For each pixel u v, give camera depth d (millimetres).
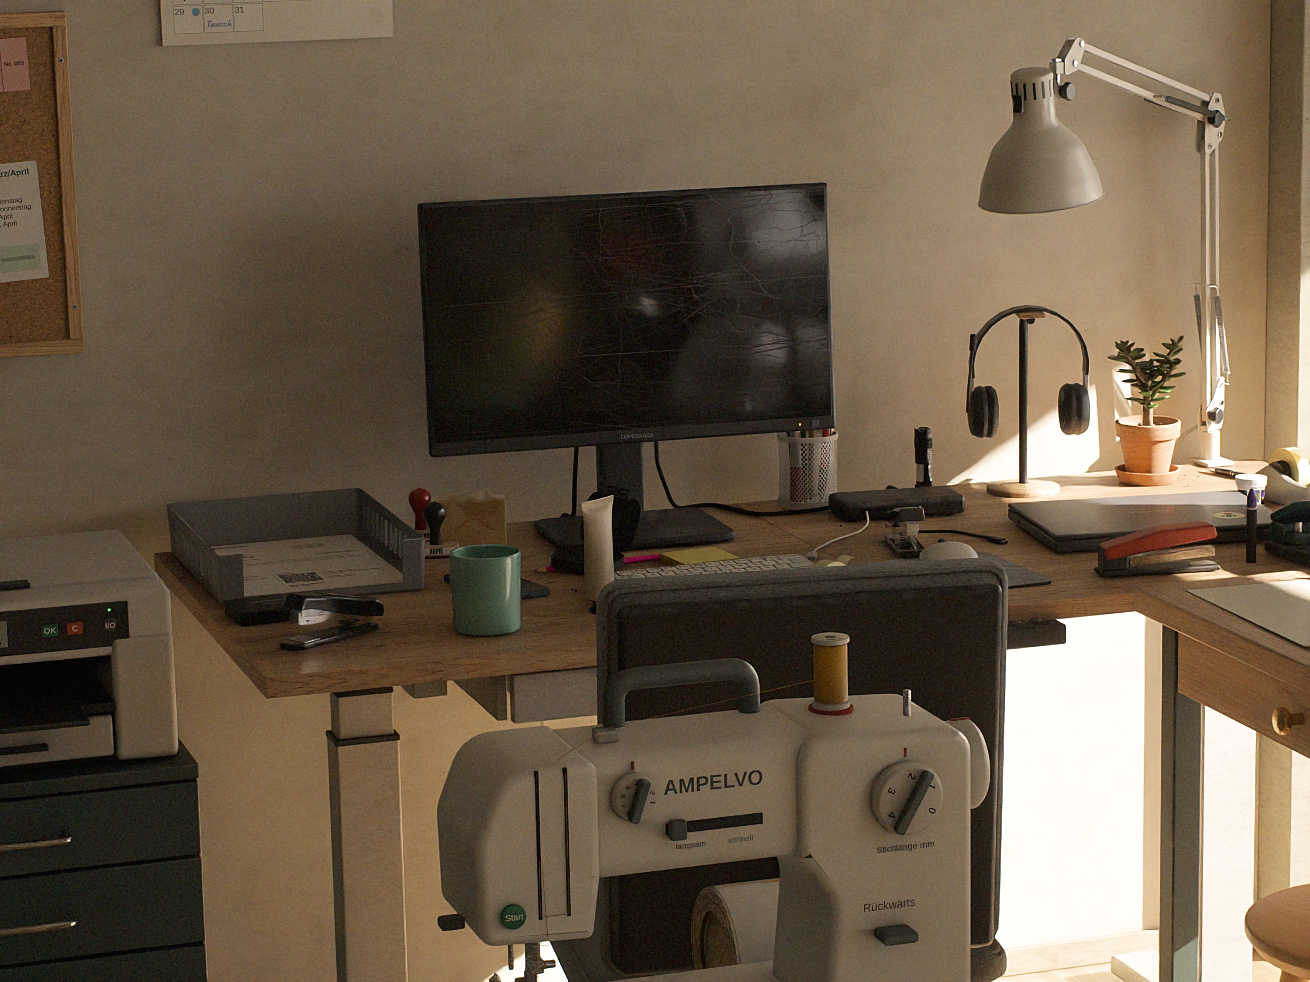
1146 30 4694
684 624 3394
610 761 2279
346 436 4435
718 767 2300
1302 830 4903
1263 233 4809
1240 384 4841
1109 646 4850
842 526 4412
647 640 3391
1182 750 3944
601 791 2276
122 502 4356
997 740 3495
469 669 3761
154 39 4262
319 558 4237
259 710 4465
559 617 3938
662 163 4505
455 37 4385
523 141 4439
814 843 2324
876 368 4657
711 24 4492
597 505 3933
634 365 4316
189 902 3896
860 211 4608
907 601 3431
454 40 4385
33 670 4002
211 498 4393
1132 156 4722
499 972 4642
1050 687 4832
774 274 4355
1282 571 4100
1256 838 4986
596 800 2271
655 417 4332
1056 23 4649
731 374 4354
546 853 2265
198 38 4273
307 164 4353
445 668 3752
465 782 2305
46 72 4216
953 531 4356
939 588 3441
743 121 4531
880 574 3450
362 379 4428
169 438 4361
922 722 2360
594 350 4299
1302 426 4783
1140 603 3932
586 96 4455
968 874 2368
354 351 4418
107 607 3830
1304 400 4776
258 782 4483
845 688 2378
